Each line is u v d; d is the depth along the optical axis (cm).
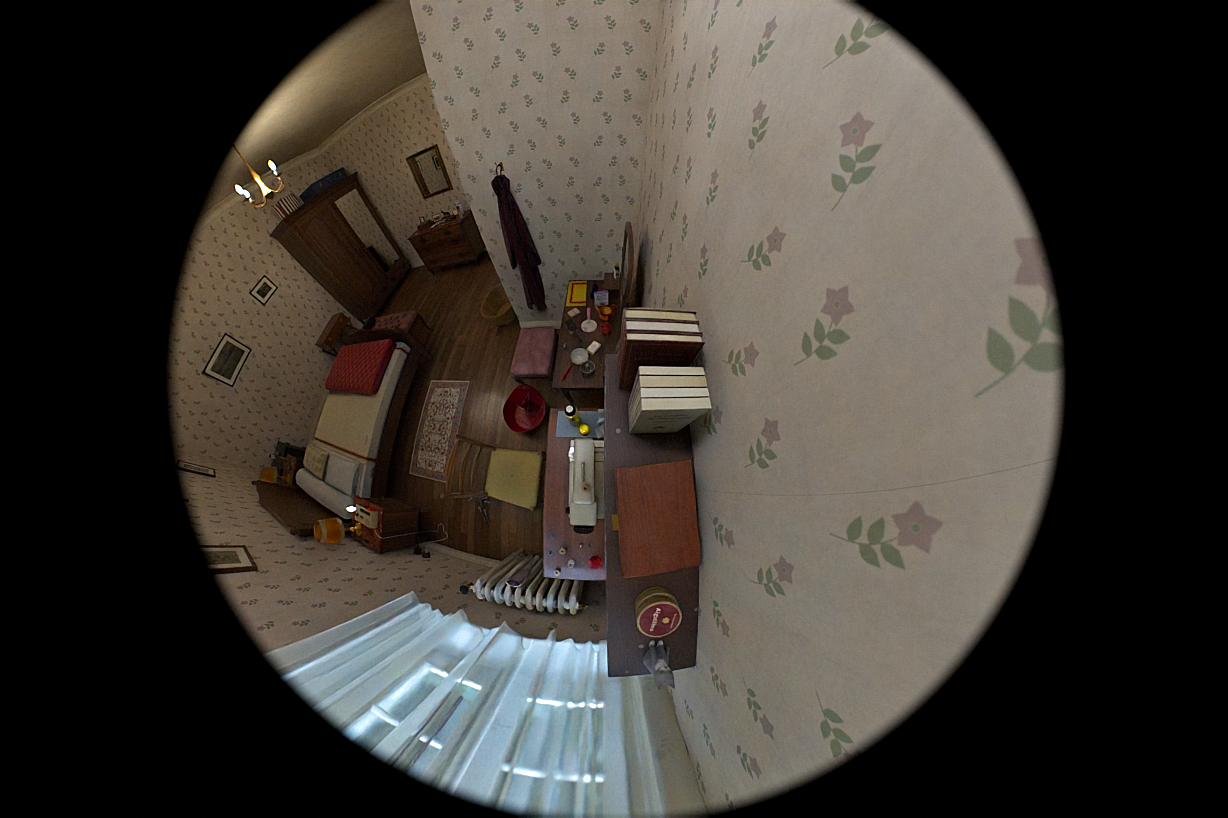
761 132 13.3
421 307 255.1
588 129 71.9
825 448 13.2
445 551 118.1
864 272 8.8
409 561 82.6
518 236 125.2
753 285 23.7
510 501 118.3
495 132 64.4
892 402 7.5
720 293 32.8
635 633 25.6
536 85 45.3
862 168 5.5
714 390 36.2
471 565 110.8
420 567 81.8
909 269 5.3
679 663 21.1
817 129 7.0
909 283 5.5
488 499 153.3
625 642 24.4
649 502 32.6
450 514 141.7
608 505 38.8
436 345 222.9
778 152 12.6
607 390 50.2
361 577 42.5
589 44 28.7
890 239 5.9
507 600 68.9
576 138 76.3
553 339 179.5
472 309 250.7
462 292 267.4
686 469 35.3
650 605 25.2
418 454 161.9
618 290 152.7
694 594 29.8
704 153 28.0
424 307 254.9
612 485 40.7
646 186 85.9
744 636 14.3
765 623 12.5
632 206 118.7
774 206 16.6
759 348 23.7
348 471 94.6
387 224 210.8
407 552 92.9
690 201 39.4
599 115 64.7
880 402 8.5
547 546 85.8
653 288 84.9
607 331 138.9
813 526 12.4
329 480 83.3
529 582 89.5
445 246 247.9
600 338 141.7
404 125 91.1
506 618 62.3
